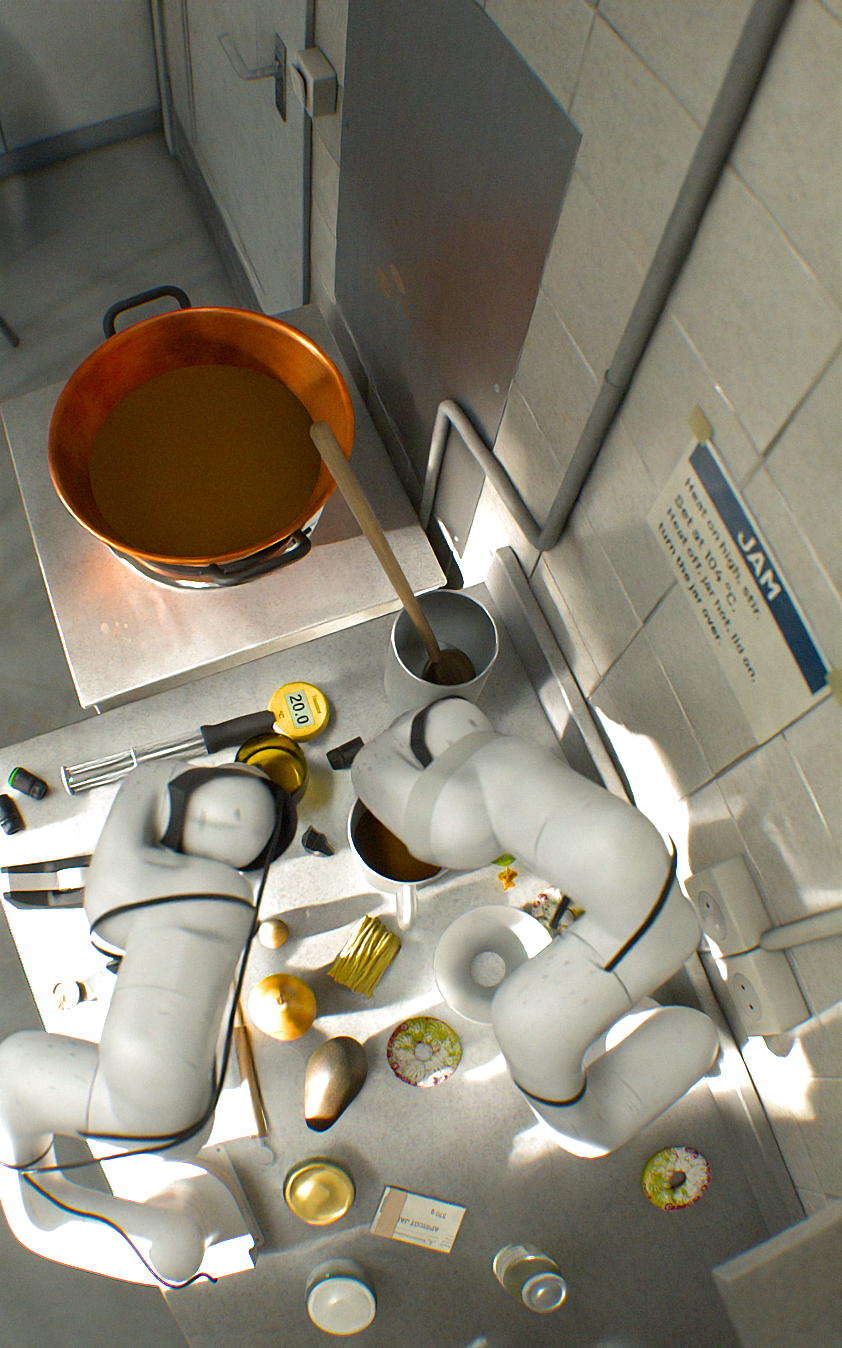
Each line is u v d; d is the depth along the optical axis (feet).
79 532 4.786
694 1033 2.893
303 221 5.156
